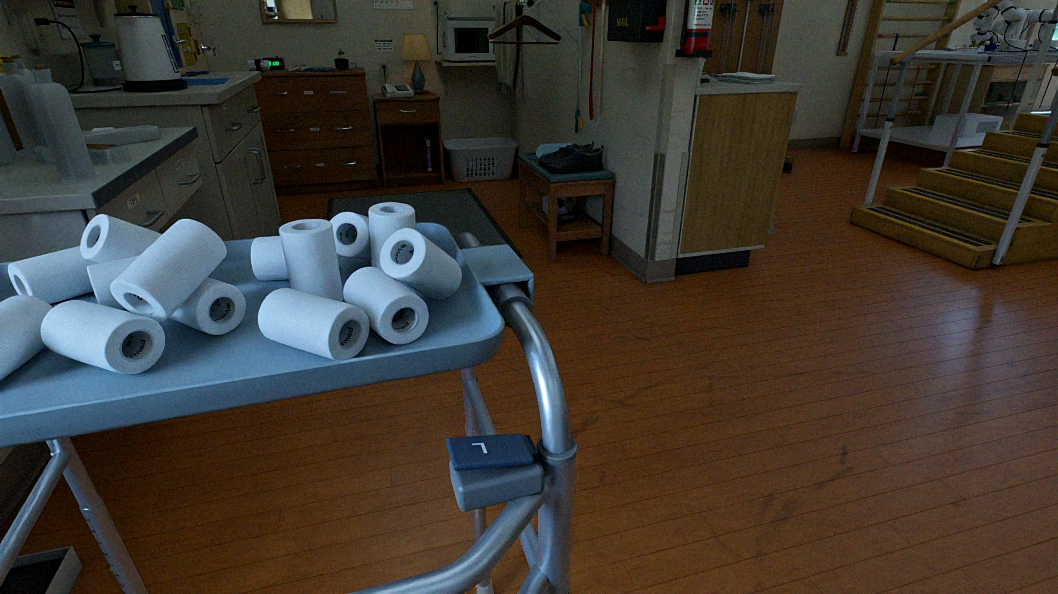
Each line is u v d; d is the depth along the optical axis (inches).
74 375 16.53
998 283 104.59
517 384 74.89
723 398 72.04
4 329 16.00
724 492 57.43
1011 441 64.53
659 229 101.16
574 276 107.57
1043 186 119.55
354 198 156.52
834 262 114.00
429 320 19.65
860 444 64.06
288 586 47.75
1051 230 111.87
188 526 53.51
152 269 16.30
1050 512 55.05
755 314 93.24
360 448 63.46
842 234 129.53
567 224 117.35
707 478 59.22
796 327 89.18
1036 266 112.07
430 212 144.57
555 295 99.90
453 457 16.15
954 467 60.70
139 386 16.02
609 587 47.66
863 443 64.22
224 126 77.73
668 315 92.92
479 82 177.17
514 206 150.00
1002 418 68.34
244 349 17.87
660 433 65.81
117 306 19.83
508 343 84.65
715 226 104.76
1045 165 121.21
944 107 216.87
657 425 67.14
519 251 119.59
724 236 106.30
